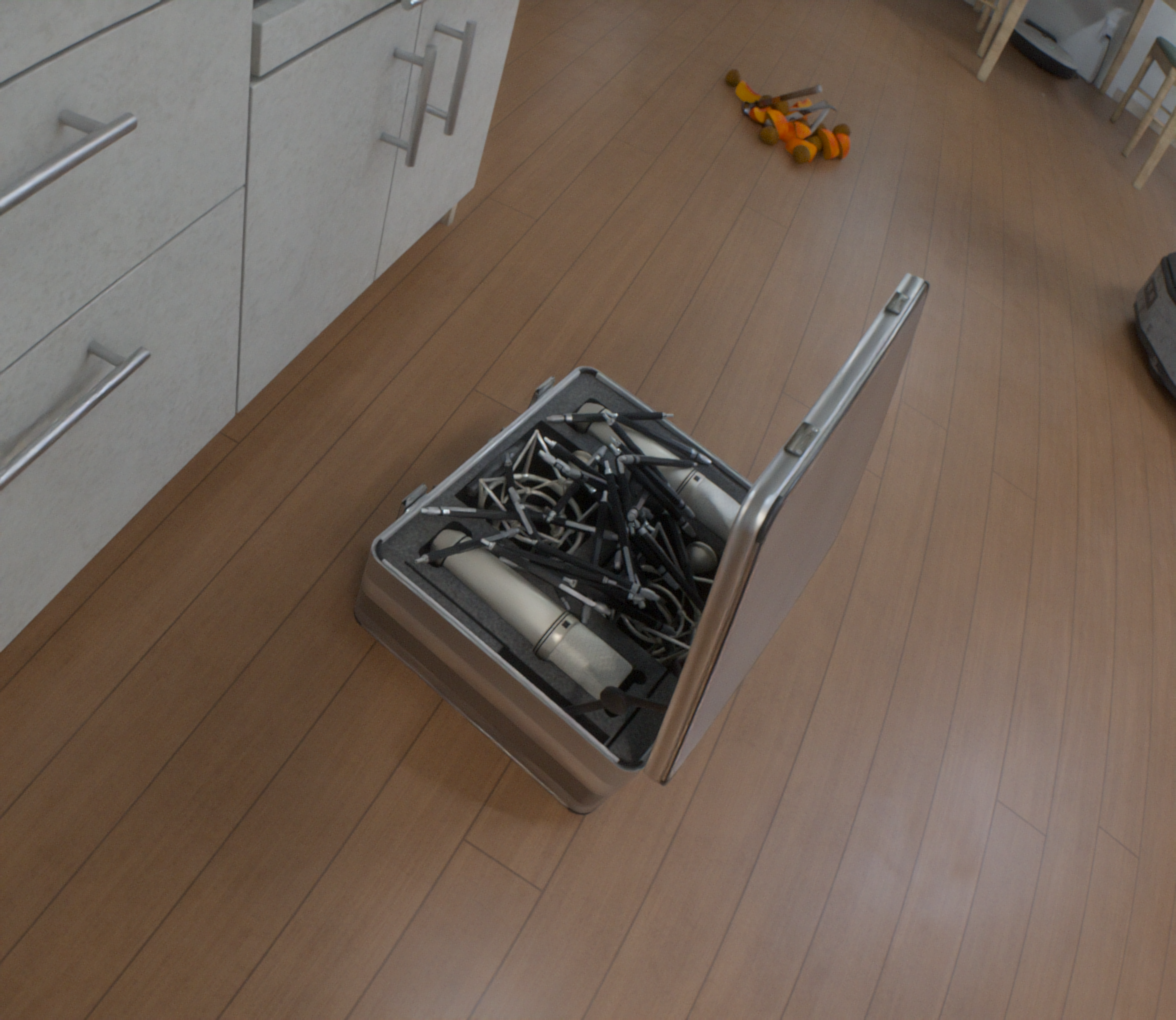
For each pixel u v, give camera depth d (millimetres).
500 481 951
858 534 1043
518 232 1319
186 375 847
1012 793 859
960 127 1769
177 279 738
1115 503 1113
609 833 839
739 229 1376
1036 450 1156
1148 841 819
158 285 719
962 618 983
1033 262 1461
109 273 654
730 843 834
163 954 772
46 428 638
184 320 786
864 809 852
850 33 2002
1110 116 2157
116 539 997
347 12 705
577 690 788
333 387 1126
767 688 925
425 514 883
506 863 823
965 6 2464
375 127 879
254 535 1005
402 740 885
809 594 992
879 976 759
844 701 919
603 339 1200
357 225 984
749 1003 751
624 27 1793
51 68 484
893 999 746
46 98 496
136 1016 744
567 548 985
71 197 569
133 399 789
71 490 786
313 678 917
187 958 771
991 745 891
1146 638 979
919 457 1124
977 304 1344
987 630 975
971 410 1188
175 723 887
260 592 967
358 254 1033
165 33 544
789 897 804
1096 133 2006
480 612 827
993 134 1789
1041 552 1048
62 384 685
